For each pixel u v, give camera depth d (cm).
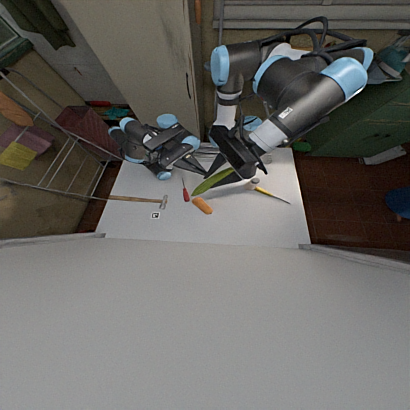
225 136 21.2
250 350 8.6
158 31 58.4
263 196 63.8
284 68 18.3
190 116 103.6
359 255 35.2
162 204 60.0
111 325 10.0
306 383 6.9
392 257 69.6
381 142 119.2
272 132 20.5
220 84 31.9
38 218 99.1
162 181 67.8
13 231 87.0
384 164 150.8
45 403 5.7
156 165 61.6
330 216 128.8
